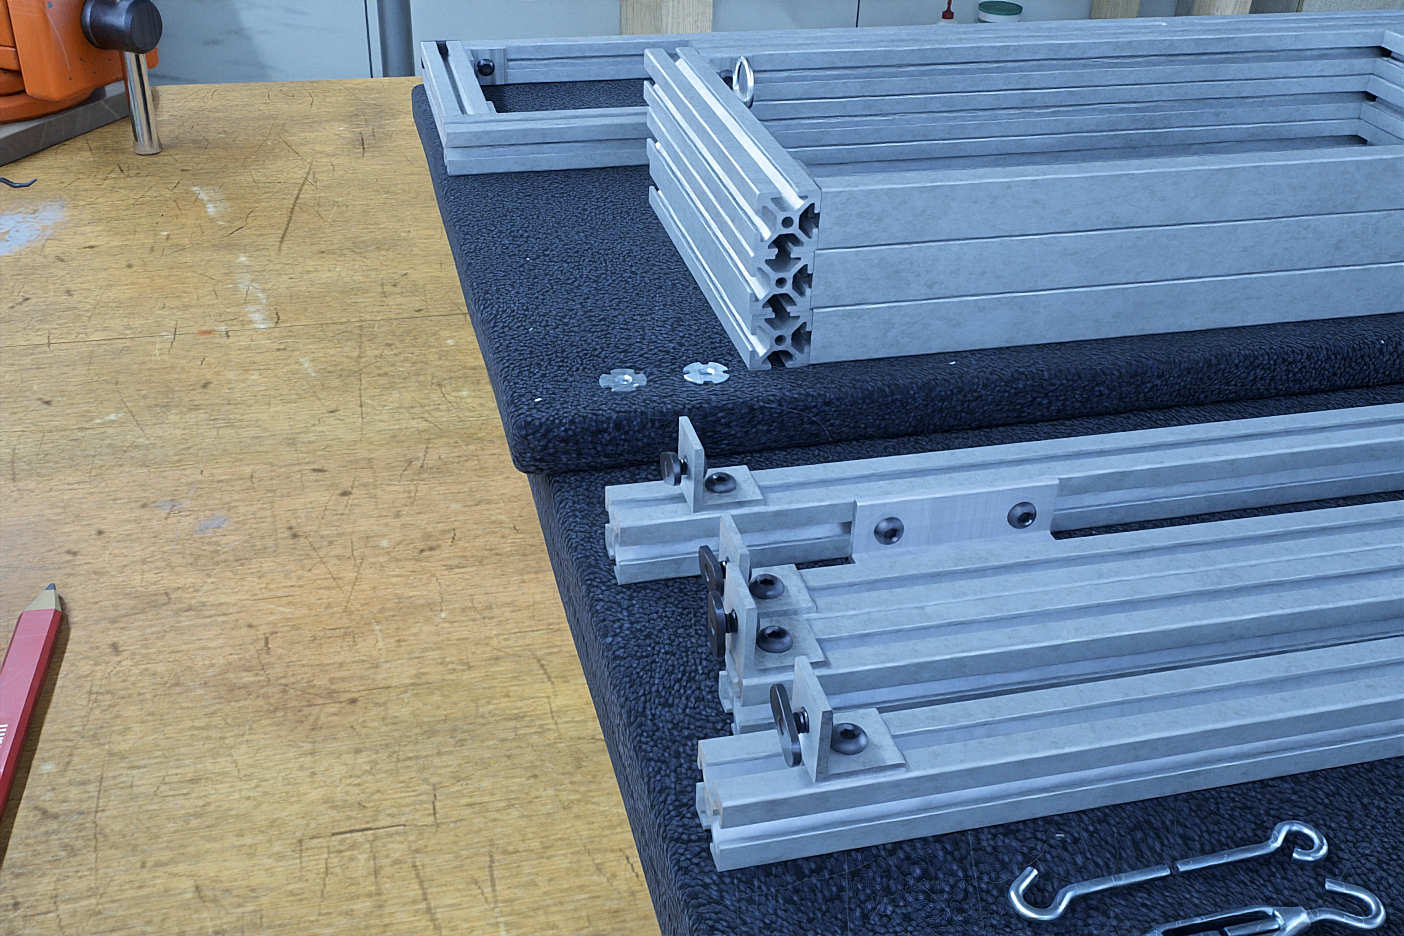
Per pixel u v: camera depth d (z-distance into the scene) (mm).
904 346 593
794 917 371
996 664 432
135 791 468
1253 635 452
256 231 872
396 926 424
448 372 724
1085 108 779
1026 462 533
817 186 551
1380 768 427
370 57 3431
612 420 546
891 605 446
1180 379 605
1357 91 816
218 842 450
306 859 445
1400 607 462
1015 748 392
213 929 421
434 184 785
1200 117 790
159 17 945
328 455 651
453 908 431
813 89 725
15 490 618
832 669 418
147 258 832
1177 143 795
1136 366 598
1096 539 481
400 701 509
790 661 415
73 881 435
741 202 582
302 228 878
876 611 444
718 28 3595
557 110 862
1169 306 616
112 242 850
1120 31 769
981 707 406
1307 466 543
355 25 3385
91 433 661
